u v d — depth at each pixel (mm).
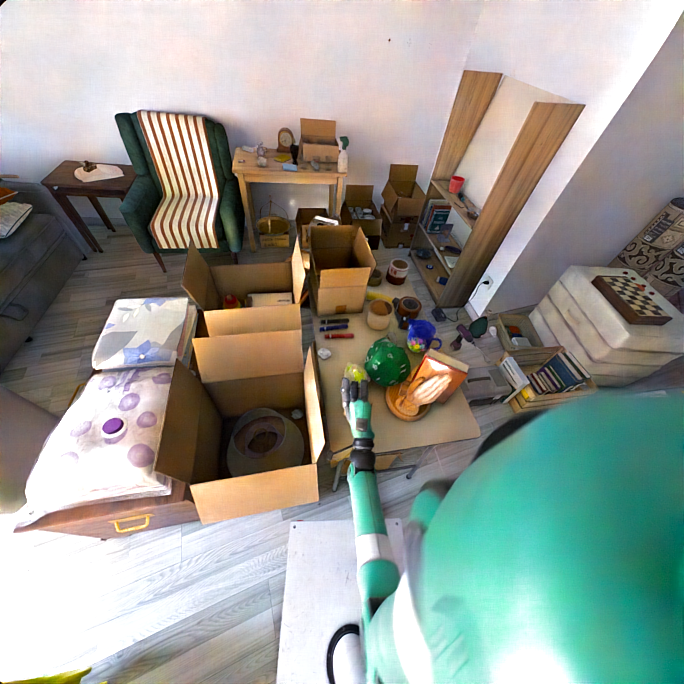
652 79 1274
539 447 72
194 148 2222
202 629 1148
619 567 52
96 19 1872
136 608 1170
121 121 2023
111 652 1098
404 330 1280
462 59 2302
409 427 989
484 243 2005
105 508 932
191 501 1040
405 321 1240
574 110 1445
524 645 51
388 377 988
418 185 2832
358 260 1290
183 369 961
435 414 1031
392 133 2598
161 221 2113
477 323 2231
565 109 1434
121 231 2757
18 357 1817
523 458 73
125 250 2583
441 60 2282
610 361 1877
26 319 1855
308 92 2282
